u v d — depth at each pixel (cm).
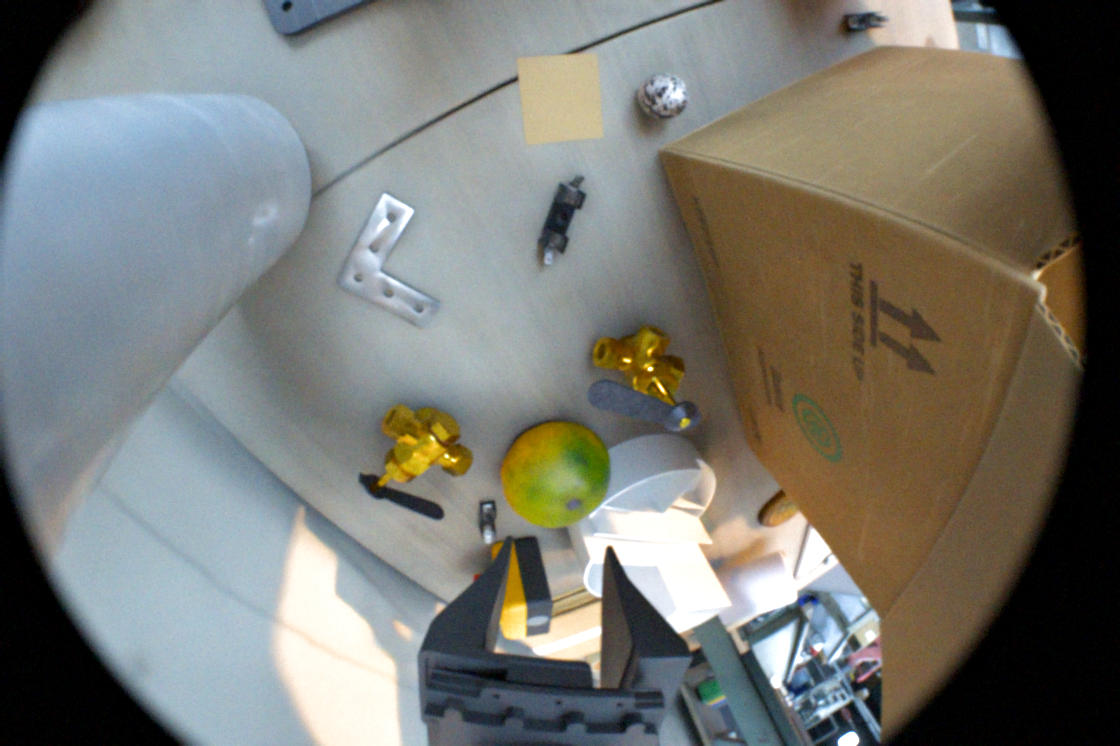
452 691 10.7
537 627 32.8
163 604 14.6
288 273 22.6
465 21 18.9
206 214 9.1
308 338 24.6
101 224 5.3
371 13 17.7
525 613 31.0
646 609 14.8
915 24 22.2
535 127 22.1
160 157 7.4
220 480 24.2
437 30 18.8
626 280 27.5
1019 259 6.1
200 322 9.6
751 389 30.0
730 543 47.7
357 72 18.9
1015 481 6.3
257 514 25.9
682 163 21.7
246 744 12.7
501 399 29.6
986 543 7.5
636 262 27.0
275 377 25.3
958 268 7.9
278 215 14.5
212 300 10.1
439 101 20.5
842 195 11.9
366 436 28.8
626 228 25.9
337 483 30.2
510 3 18.9
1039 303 5.3
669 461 31.5
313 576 27.5
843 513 21.9
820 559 61.2
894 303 11.2
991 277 6.8
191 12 14.8
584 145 23.1
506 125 21.8
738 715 23.9
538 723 10.3
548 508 26.4
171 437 21.8
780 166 15.3
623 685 12.8
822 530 27.0
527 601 31.0
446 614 13.7
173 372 8.9
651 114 21.4
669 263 27.6
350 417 27.8
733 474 40.2
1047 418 5.0
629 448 33.3
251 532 24.4
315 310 24.0
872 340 13.2
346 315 24.6
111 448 5.8
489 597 15.0
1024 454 6.0
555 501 26.2
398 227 22.5
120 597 12.3
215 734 11.6
